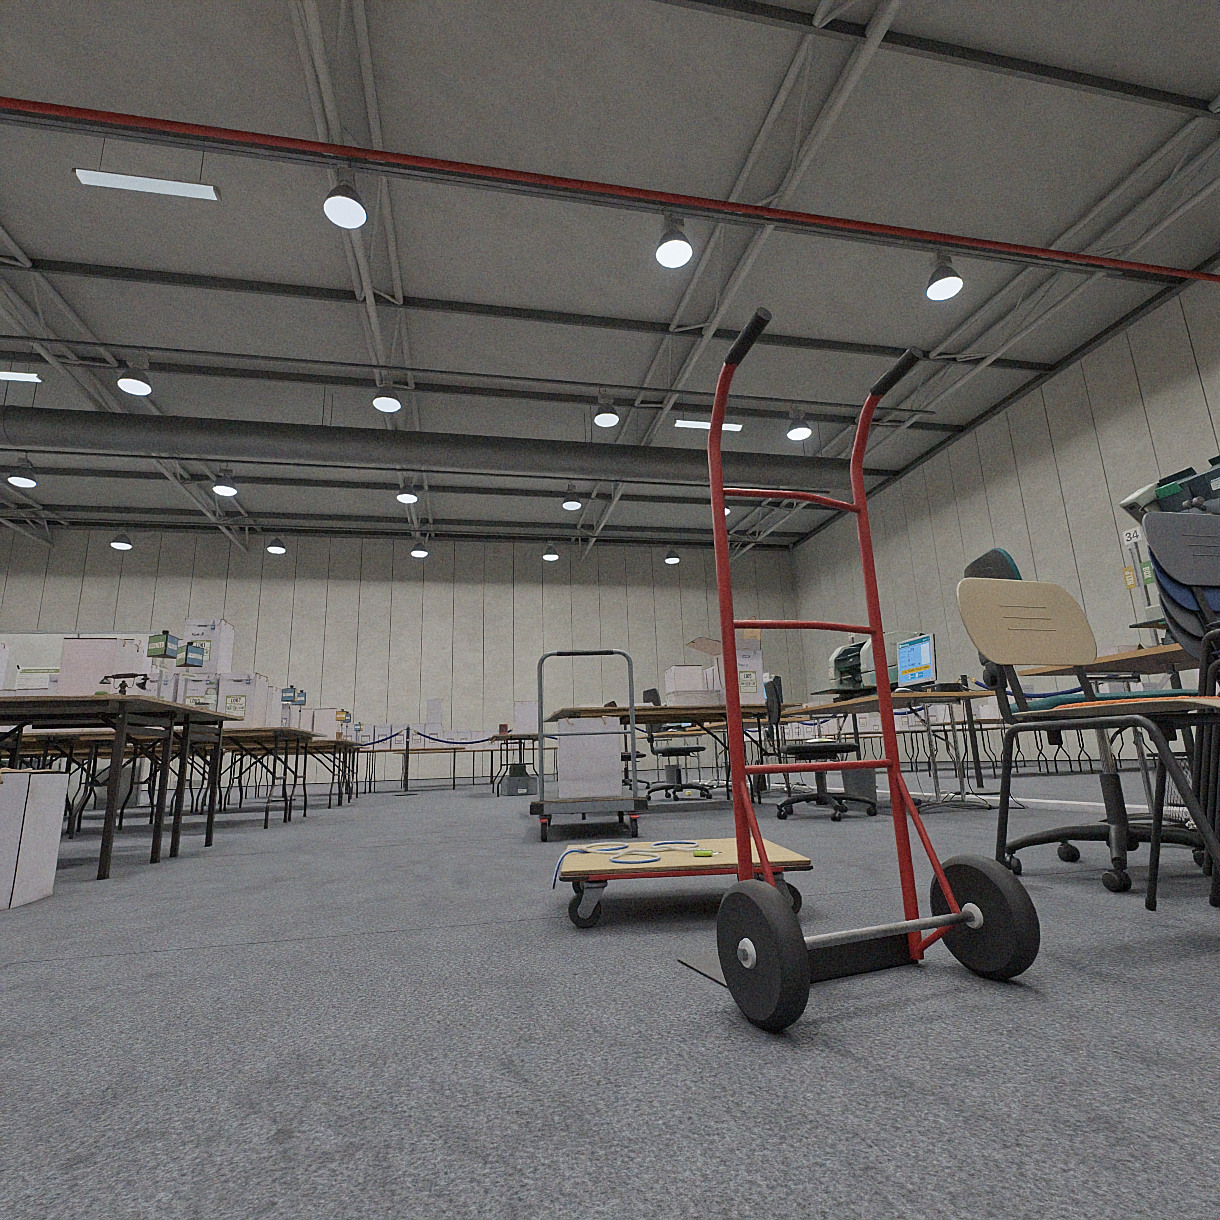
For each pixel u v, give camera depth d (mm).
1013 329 14423
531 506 23334
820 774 4245
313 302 12782
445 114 9194
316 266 11874
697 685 5945
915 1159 651
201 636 5159
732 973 1038
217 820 5992
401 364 14854
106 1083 879
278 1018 1091
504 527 25295
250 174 9996
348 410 16666
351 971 1333
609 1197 612
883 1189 608
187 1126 763
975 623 1586
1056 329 14477
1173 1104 730
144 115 9038
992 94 9196
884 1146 675
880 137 9785
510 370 15239
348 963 1390
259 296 12564
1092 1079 792
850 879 2100
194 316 13040
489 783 15091
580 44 8360
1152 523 1822
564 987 1192
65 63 8337
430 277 12249
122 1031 1059
